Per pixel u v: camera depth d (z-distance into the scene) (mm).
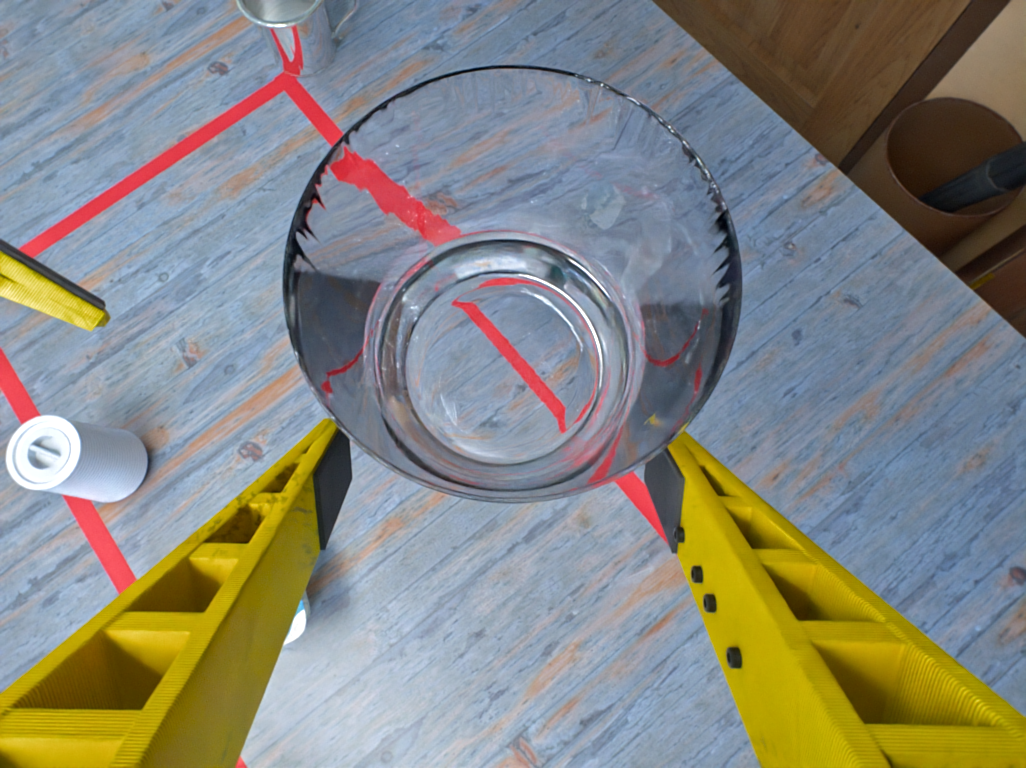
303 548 106
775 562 86
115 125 543
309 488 109
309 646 428
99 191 527
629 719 409
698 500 102
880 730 61
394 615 431
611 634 422
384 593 435
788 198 499
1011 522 430
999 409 450
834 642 72
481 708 414
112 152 536
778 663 73
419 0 564
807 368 463
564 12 554
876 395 456
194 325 492
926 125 1018
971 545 427
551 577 433
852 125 1206
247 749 414
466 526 444
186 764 66
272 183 522
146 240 513
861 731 60
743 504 100
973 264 1045
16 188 531
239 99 545
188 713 67
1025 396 451
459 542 442
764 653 77
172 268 506
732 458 449
